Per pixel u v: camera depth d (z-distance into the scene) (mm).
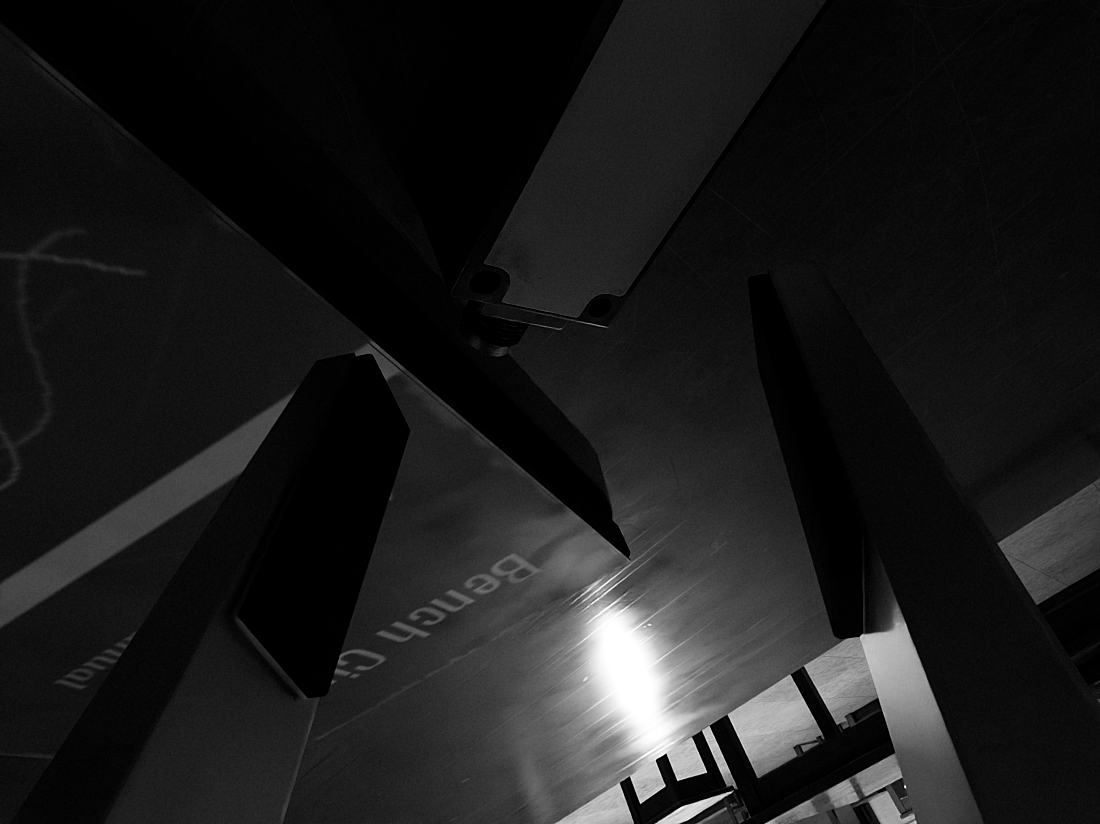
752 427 223
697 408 203
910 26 134
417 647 219
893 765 2470
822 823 7090
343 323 119
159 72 96
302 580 57
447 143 118
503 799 459
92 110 84
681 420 205
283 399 127
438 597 200
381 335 126
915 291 199
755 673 452
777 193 153
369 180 118
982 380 257
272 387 124
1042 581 5273
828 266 177
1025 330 240
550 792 492
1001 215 187
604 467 209
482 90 112
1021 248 202
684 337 178
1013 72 152
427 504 166
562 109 98
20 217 89
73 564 138
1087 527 4519
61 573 139
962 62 145
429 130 115
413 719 301
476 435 154
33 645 152
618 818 6290
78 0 87
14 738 176
